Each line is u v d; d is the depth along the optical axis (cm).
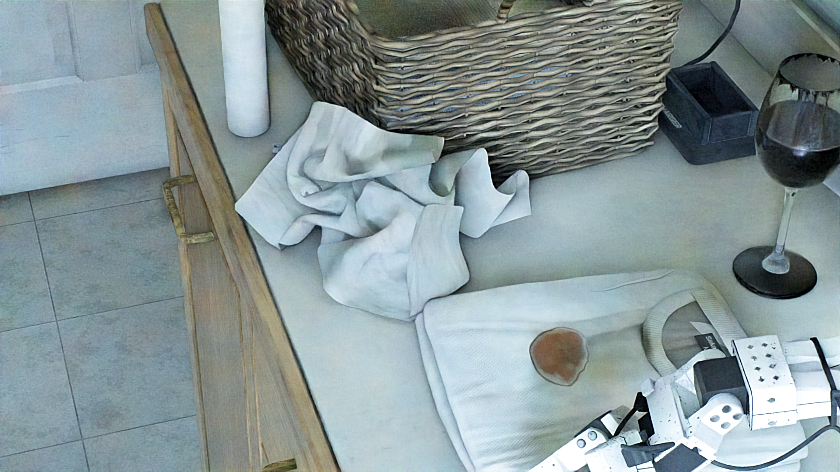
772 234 148.5
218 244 165.9
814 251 146.6
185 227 194.7
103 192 304.4
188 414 256.5
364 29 139.2
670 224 149.6
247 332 154.7
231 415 182.3
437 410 128.1
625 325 133.5
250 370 157.7
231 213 149.9
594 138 155.0
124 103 297.2
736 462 121.0
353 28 143.5
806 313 139.5
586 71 148.9
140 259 288.2
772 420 95.8
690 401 99.1
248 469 176.2
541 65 145.8
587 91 150.5
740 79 170.3
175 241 292.6
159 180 307.8
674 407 97.6
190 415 256.3
